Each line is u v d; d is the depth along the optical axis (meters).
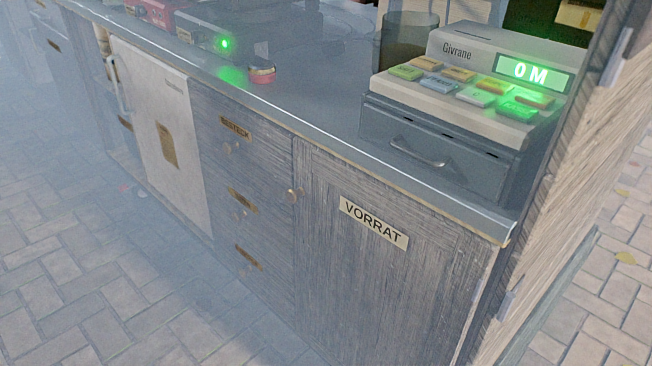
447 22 0.989
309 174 0.853
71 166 2.207
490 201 0.616
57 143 2.384
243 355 1.385
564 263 1.327
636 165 2.419
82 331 1.437
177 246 1.776
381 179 0.716
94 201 1.992
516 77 0.684
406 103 0.664
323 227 0.902
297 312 1.162
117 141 2.015
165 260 1.705
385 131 0.694
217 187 1.208
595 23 1.081
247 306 1.541
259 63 0.929
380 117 0.689
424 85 0.661
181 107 1.209
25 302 1.522
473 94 0.625
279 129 0.874
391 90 0.674
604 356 1.435
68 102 2.236
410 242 0.727
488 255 0.616
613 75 0.433
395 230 0.736
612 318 1.558
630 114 0.794
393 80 0.681
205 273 1.658
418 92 0.647
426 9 1.096
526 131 0.558
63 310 1.497
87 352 1.372
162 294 1.569
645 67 0.655
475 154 0.592
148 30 1.207
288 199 0.888
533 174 0.647
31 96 2.845
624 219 2.027
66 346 1.387
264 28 1.002
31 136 2.434
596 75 0.449
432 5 1.080
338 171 0.783
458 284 0.683
